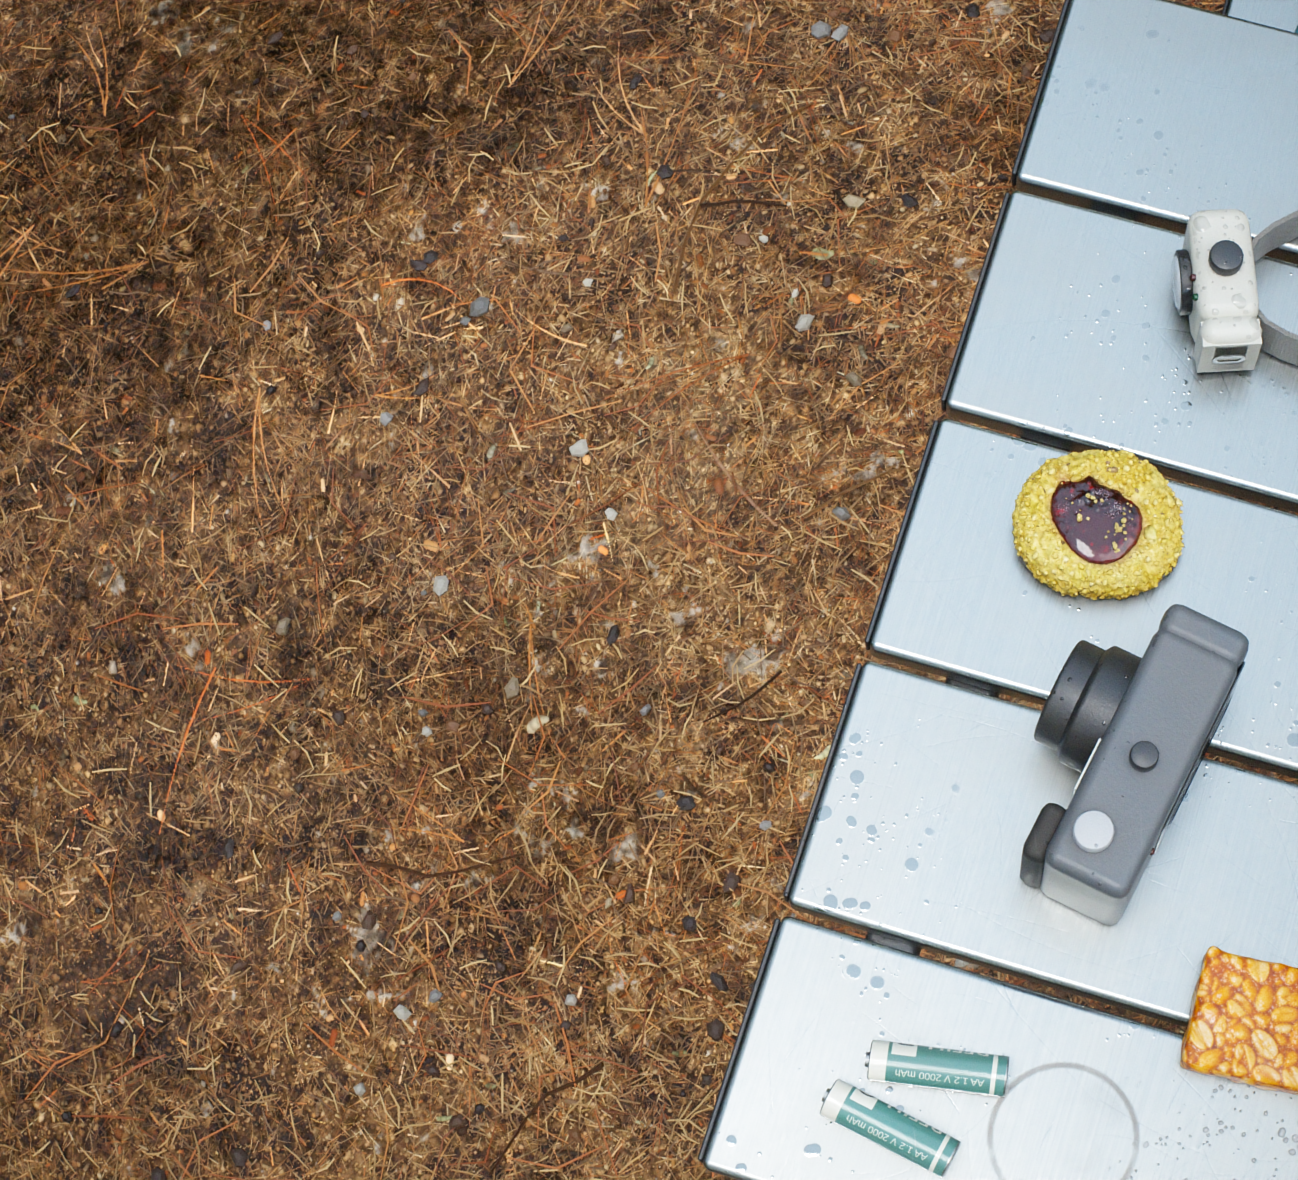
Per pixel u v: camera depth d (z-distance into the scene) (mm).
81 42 1893
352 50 1861
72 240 1844
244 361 1799
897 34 1814
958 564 958
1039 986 1611
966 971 915
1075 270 987
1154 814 860
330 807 1697
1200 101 1002
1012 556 956
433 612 1729
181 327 1813
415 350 1786
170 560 1762
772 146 1801
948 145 1787
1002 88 1795
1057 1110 896
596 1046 1632
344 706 1717
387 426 1772
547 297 1787
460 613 1726
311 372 1791
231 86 1866
